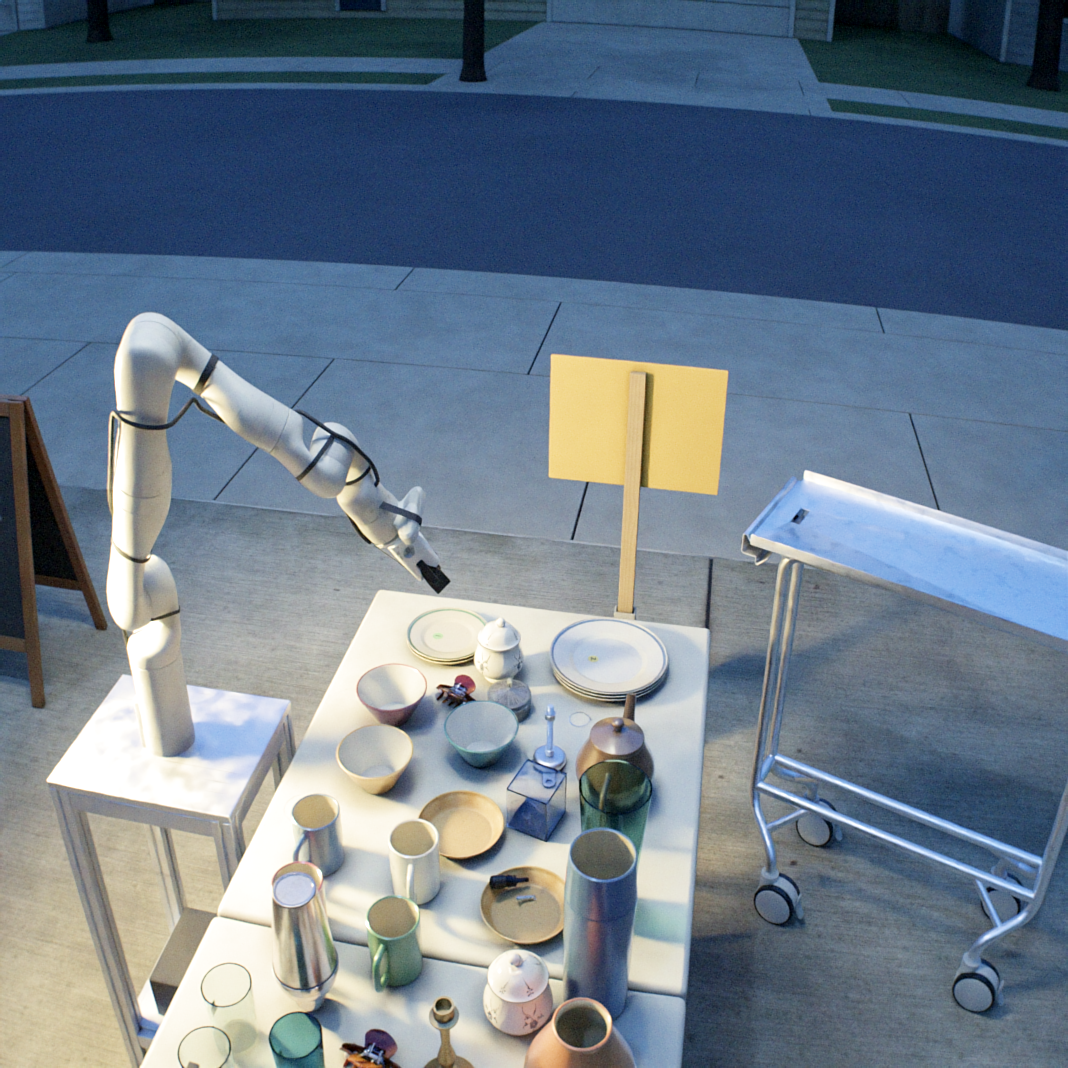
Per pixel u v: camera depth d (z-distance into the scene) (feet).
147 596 5.684
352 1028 4.782
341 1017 4.830
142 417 4.999
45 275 22.406
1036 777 10.004
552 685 6.984
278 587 12.453
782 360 18.874
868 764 10.173
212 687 10.866
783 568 7.714
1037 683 11.256
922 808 9.666
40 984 7.683
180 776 6.022
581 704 6.830
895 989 7.978
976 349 19.830
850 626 12.108
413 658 7.178
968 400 17.730
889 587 6.945
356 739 6.219
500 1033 4.799
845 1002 7.886
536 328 19.807
